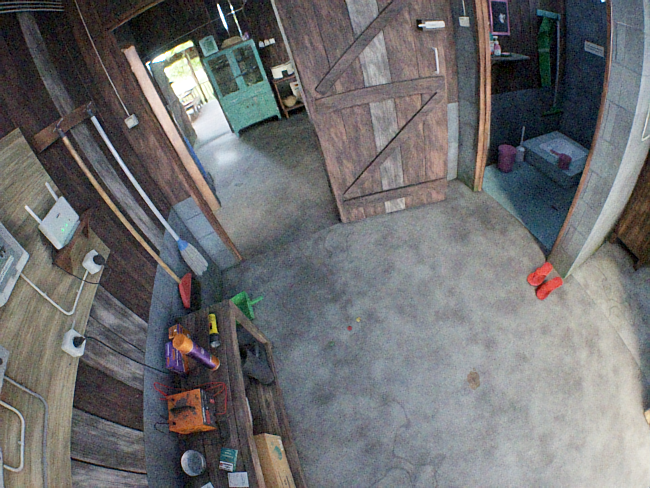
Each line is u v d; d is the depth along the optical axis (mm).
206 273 1929
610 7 327
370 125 1658
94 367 631
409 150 1807
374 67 1378
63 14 612
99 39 854
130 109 1212
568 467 660
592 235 1096
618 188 866
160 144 1423
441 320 1498
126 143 1302
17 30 327
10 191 440
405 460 1027
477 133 1760
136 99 1187
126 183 1222
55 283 581
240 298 1965
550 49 1545
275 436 1116
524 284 1467
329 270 1978
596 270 1307
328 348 1570
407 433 1122
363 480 1003
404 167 1908
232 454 754
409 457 1032
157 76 3800
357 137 1716
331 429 1232
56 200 627
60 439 347
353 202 2084
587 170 946
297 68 1356
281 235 2373
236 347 1126
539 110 2024
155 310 1135
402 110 1588
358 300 1748
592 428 728
